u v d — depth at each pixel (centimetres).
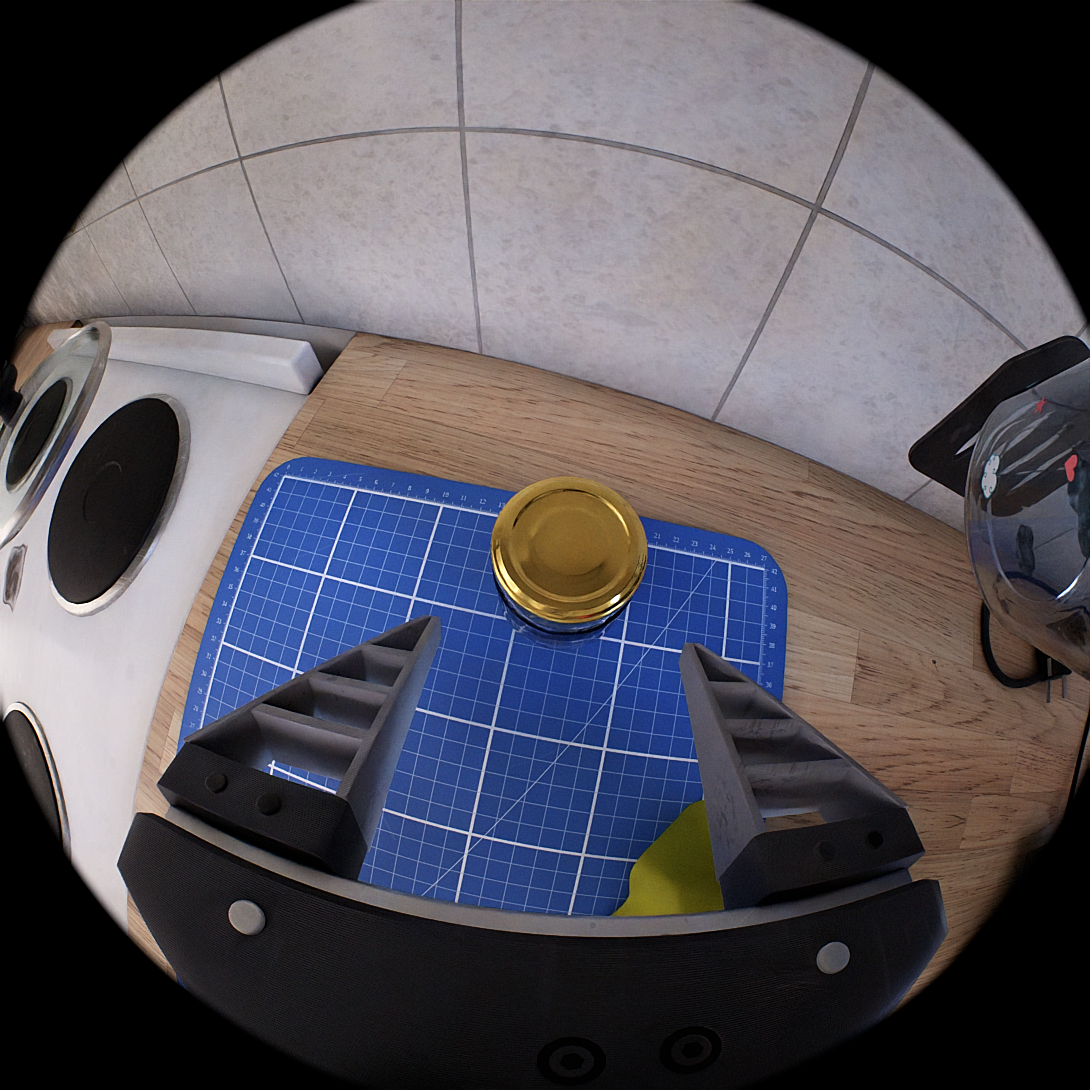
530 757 18.7
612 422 25.9
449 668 20.0
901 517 24.7
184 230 20.0
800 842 5.9
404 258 21.5
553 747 18.9
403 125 13.6
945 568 23.5
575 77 10.6
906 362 16.7
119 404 27.0
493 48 9.7
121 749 17.1
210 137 12.7
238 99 10.6
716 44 7.6
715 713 9.4
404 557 21.9
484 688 19.7
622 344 23.4
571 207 16.6
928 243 11.0
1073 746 17.5
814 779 7.8
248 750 7.6
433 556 22.0
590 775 18.4
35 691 16.8
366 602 20.9
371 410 25.6
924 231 10.7
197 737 6.4
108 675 18.7
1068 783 16.1
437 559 21.9
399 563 21.7
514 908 15.9
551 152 14.2
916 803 17.7
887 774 18.5
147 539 22.0
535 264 20.1
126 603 20.7
